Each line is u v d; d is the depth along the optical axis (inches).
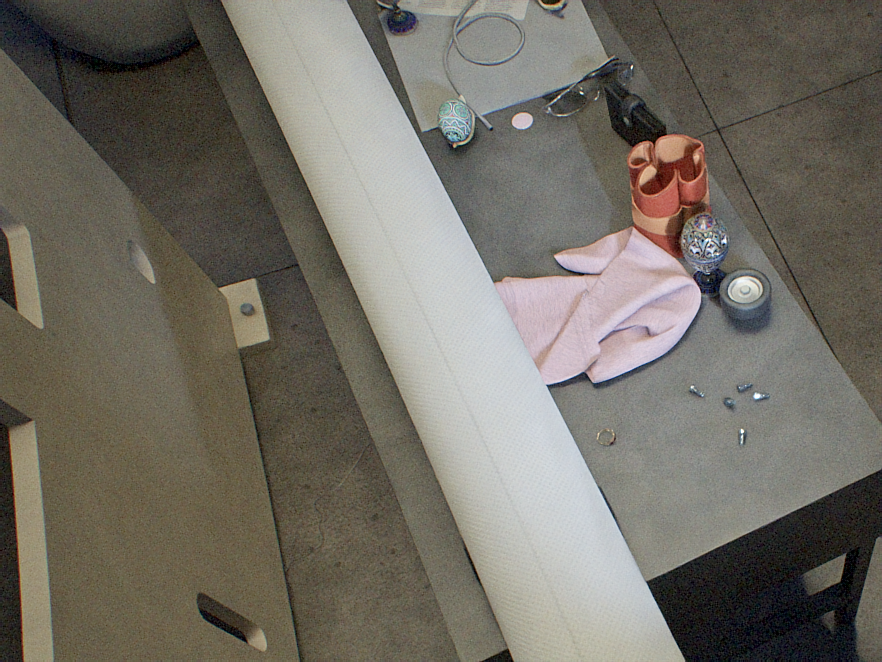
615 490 41.34
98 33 85.29
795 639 61.92
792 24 86.07
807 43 84.95
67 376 48.60
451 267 39.49
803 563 46.63
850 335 71.72
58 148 58.63
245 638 65.41
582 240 47.53
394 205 40.68
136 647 45.19
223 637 53.76
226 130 86.08
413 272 39.04
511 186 49.41
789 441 41.63
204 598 53.92
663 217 44.09
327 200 42.29
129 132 86.64
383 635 64.59
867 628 61.84
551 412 37.27
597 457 42.13
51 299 50.26
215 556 56.49
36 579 40.99
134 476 50.93
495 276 47.01
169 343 62.08
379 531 68.02
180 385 61.10
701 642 62.38
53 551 41.97
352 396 73.21
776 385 42.93
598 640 31.61
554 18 54.10
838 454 41.15
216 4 56.58
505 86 52.25
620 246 46.64
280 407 73.29
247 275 79.06
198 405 62.58
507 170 49.90
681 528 40.27
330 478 70.24
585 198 48.67
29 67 90.57
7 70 56.88
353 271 41.01
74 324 51.40
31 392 45.11
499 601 33.78
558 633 31.93
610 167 49.41
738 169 79.73
